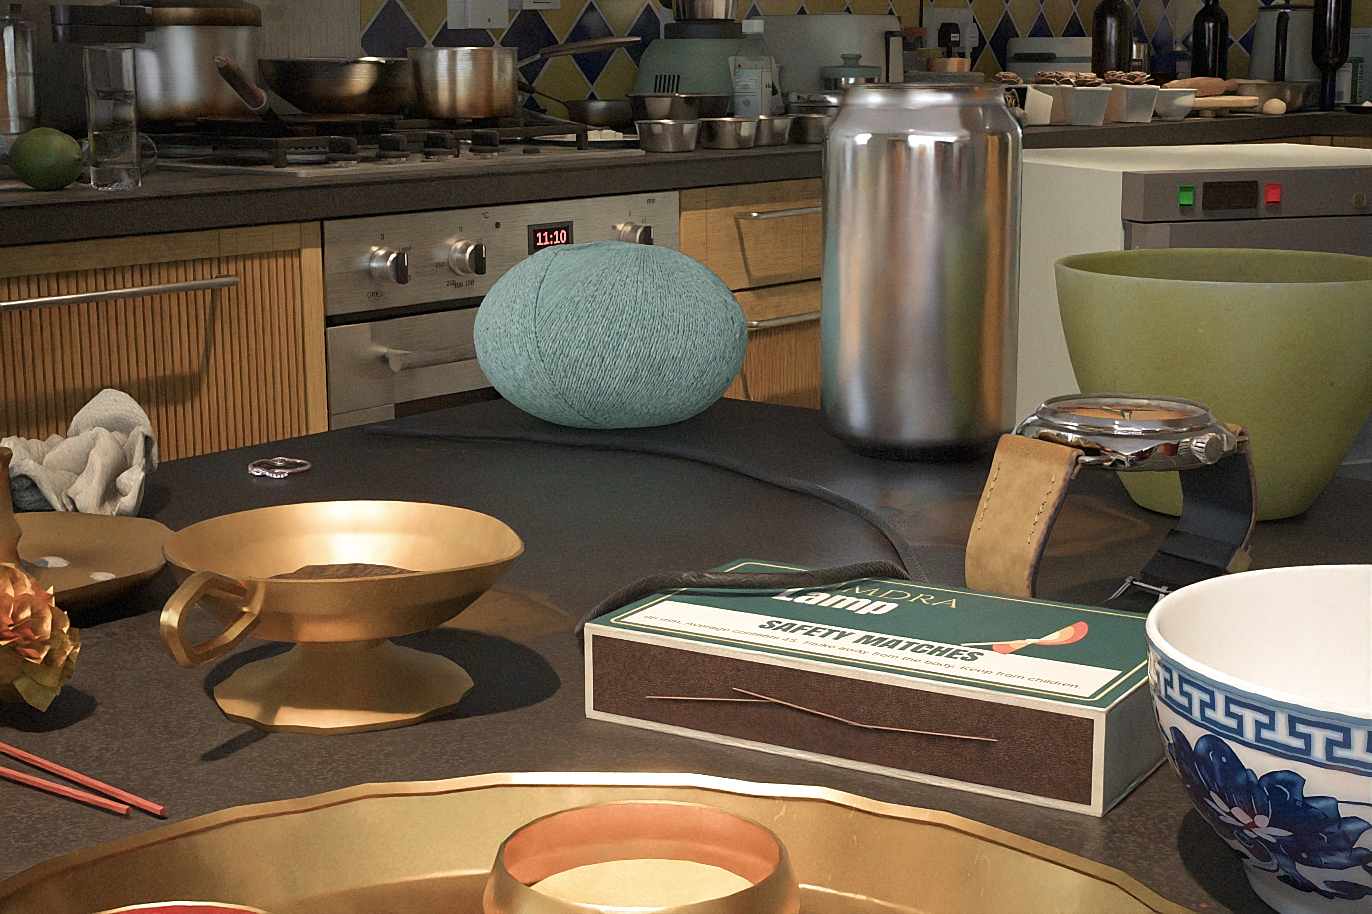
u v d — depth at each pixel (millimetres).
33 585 417
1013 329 681
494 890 279
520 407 744
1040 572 538
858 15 3452
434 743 407
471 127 2809
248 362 2156
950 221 656
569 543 572
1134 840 356
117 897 307
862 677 387
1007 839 310
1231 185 2468
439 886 328
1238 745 305
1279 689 366
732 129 2788
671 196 2646
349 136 2376
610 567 545
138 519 554
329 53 2953
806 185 2868
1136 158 2760
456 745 406
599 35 3391
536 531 586
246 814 323
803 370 2923
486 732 414
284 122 2332
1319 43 4290
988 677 381
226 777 389
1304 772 296
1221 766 309
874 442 675
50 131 2032
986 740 375
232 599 398
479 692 440
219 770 393
